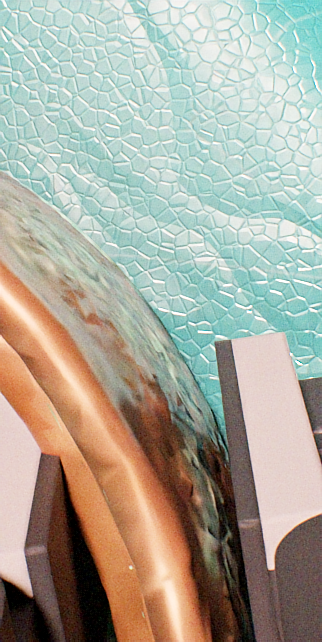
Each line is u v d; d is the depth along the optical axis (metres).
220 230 0.139
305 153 0.136
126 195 0.142
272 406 0.103
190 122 0.139
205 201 0.139
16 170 0.146
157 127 0.140
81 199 0.144
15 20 0.143
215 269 0.140
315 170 0.136
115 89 0.141
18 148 0.145
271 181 0.137
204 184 0.139
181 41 0.138
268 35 0.137
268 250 0.138
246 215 0.138
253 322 0.139
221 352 0.116
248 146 0.137
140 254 0.142
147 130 0.140
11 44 0.144
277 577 0.078
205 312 0.141
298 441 0.097
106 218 0.143
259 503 0.089
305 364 0.138
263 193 0.137
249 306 0.139
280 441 0.097
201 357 0.142
